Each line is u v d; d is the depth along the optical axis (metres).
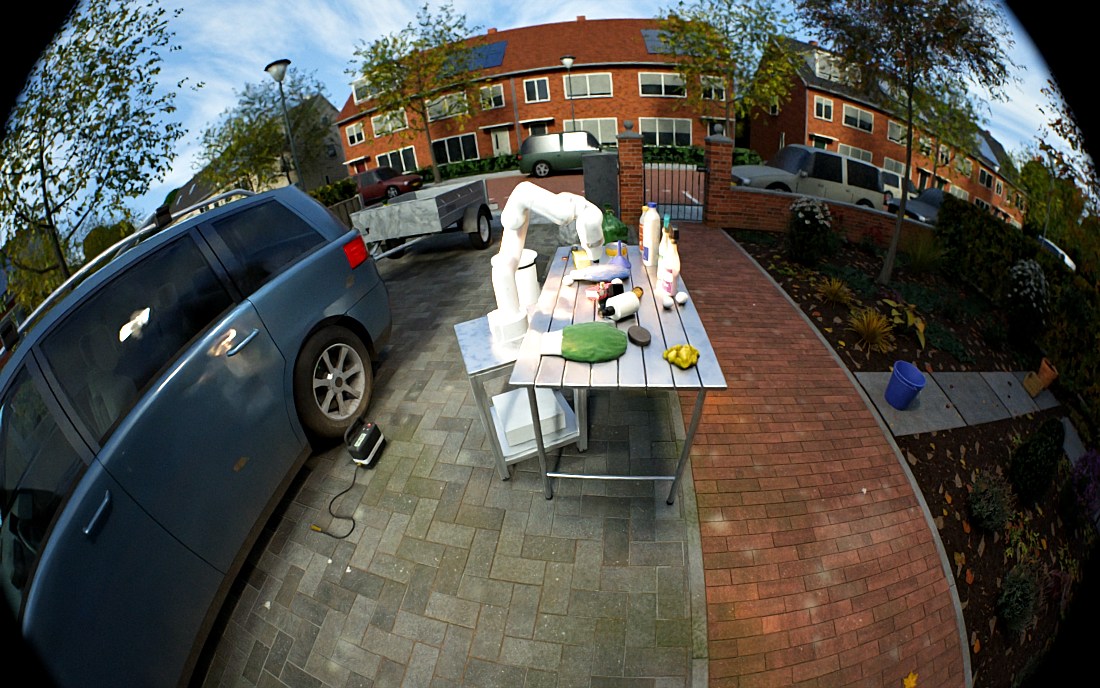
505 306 1.210
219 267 1.021
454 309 2.986
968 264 2.535
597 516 1.318
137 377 1.324
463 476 1.550
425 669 0.847
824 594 0.827
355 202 4.940
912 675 0.372
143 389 0.661
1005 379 1.194
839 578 0.852
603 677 0.804
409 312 3.061
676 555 1.125
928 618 0.512
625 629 0.932
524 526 1.315
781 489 1.251
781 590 0.904
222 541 0.873
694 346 0.981
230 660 0.700
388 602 1.055
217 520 0.867
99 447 0.453
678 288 1.302
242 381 1.074
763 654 0.737
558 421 1.500
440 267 3.994
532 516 1.350
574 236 3.830
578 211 1.026
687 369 0.900
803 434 1.457
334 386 1.689
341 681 0.765
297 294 1.386
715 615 0.904
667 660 0.814
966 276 2.635
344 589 1.085
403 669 0.840
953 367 1.532
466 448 1.694
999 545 0.473
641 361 0.951
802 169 4.983
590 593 1.059
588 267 1.474
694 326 1.069
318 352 1.538
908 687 0.344
